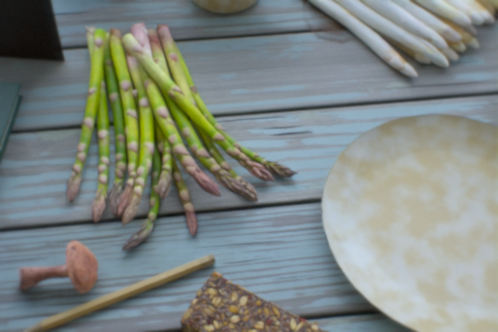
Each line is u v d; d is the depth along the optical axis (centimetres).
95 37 64.7
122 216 56.4
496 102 64.3
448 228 55.6
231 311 49.9
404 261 53.7
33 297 51.9
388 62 66.4
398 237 55.0
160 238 55.1
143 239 54.4
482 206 56.9
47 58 66.4
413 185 58.0
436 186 58.0
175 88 59.9
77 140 60.8
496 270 53.4
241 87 64.9
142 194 57.6
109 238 55.0
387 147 59.6
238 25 70.0
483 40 69.2
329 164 59.7
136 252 54.3
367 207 56.5
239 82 65.3
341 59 67.3
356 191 57.0
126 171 58.9
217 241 55.0
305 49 68.1
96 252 54.2
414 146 60.0
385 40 69.0
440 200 57.2
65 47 68.0
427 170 59.0
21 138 60.9
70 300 51.8
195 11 71.1
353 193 56.8
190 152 60.2
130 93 62.0
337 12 69.6
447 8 66.8
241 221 56.1
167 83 60.1
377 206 56.7
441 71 66.6
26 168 58.9
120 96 63.0
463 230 55.5
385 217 56.1
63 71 65.8
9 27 63.7
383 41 67.0
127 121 60.2
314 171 59.2
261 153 60.3
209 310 49.9
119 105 62.0
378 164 58.8
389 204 56.9
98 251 54.3
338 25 70.2
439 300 51.6
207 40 68.6
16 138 60.9
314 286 52.8
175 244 54.8
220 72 66.0
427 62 66.4
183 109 59.7
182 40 69.0
